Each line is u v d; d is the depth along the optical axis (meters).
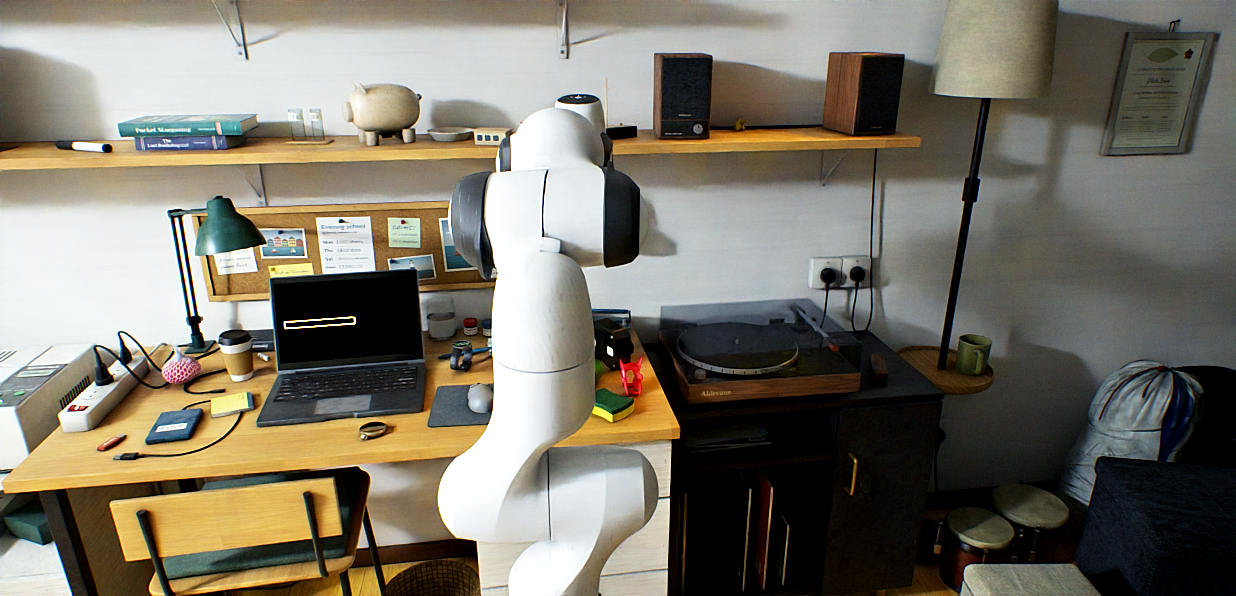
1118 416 2.158
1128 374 2.189
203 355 1.808
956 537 2.072
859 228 2.089
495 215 0.805
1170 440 2.114
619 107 1.869
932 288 2.193
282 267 1.865
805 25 1.870
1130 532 1.912
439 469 2.148
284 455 1.401
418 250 1.904
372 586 2.133
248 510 1.422
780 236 2.060
